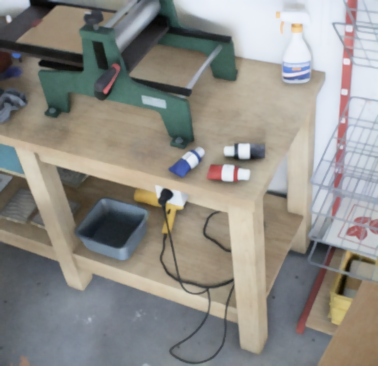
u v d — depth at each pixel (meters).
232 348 2.125
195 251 2.174
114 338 2.203
